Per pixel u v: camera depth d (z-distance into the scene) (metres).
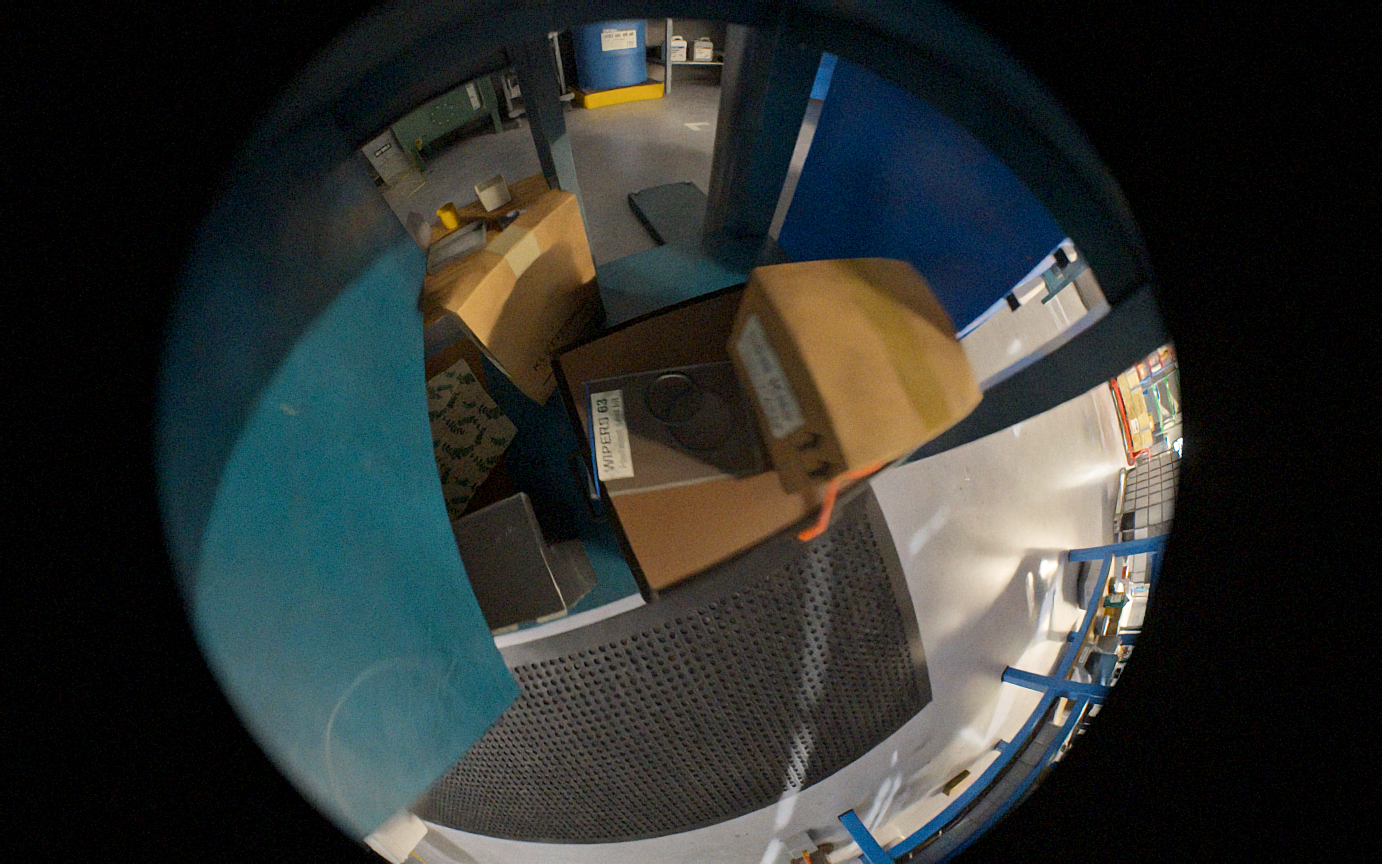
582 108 1.534
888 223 0.458
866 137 0.361
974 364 0.919
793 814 0.443
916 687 0.579
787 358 0.224
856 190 0.481
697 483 0.321
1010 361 0.942
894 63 0.116
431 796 0.375
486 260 0.296
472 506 0.508
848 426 0.188
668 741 0.578
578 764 0.539
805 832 0.386
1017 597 0.626
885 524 0.753
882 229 0.482
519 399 0.568
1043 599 0.590
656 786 0.517
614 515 0.310
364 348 0.201
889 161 0.356
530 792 0.476
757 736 0.576
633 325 0.370
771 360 0.247
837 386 0.194
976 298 0.348
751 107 0.360
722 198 0.726
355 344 0.187
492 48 0.138
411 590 0.170
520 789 0.477
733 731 0.586
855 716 0.578
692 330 0.369
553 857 0.329
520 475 0.529
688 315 0.375
